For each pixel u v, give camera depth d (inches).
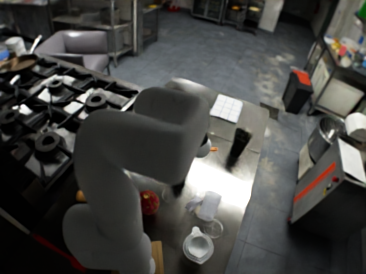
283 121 104.22
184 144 10.42
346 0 152.68
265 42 187.61
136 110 14.93
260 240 61.02
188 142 10.65
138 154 10.46
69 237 12.82
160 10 223.52
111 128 10.86
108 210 11.02
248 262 55.93
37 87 51.98
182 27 185.21
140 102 14.67
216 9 199.25
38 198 28.90
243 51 161.58
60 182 33.21
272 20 200.64
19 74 55.94
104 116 11.31
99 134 10.86
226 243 29.46
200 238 27.45
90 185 10.54
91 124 11.05
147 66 125.98
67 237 12.85
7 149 34.33
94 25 109.10
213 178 37.46
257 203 70.38
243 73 134.22
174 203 33.29
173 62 132.92
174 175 10.42
